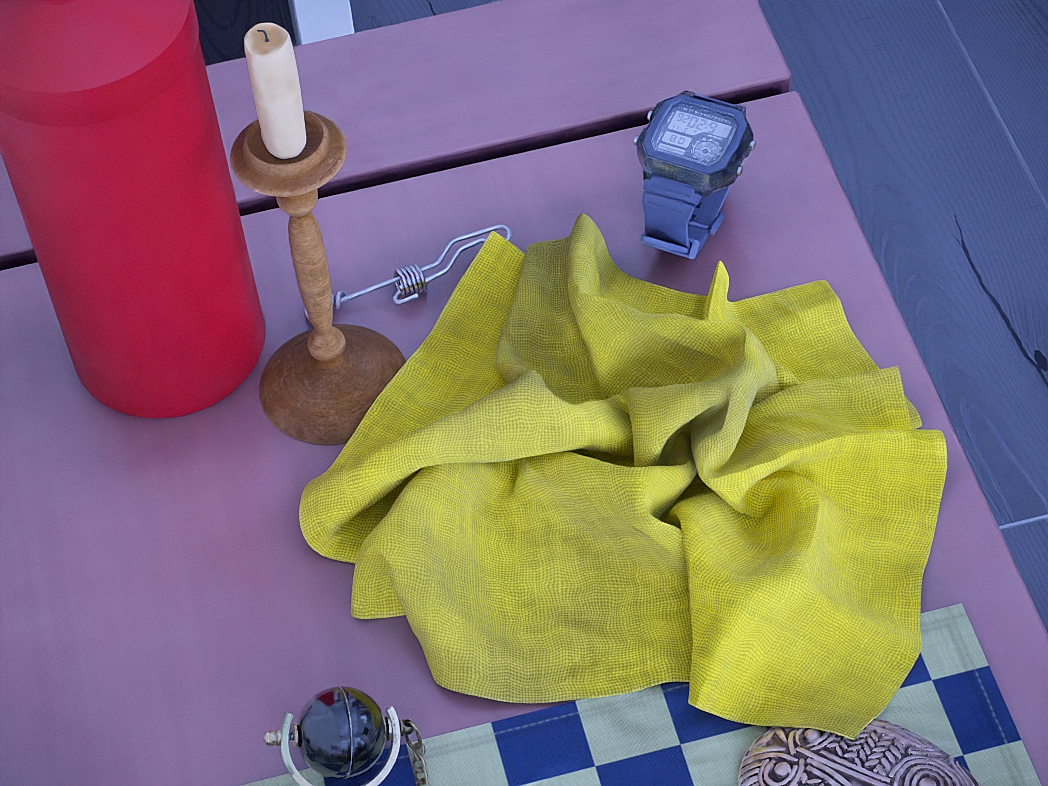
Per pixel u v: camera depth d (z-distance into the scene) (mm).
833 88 2045
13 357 938
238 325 900
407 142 996
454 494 862
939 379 1848
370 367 910
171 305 863
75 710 838
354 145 997
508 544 869
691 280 942
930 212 1953
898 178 1978
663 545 839
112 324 868
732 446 849
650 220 924
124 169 802
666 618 844
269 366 923
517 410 849
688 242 929
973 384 1843
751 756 804
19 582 873
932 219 1948
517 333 915
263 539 878
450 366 921
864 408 888
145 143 798
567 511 868
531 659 836
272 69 771
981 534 861
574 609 849
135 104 781
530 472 872
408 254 959
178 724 832
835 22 2094
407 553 836
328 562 870
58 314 890
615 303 892
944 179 1974
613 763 812
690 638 838
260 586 866
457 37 1033
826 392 888
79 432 914
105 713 837
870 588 848
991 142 1996
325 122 818
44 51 768
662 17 1033
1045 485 1782
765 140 986
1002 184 1967
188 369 894
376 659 844
